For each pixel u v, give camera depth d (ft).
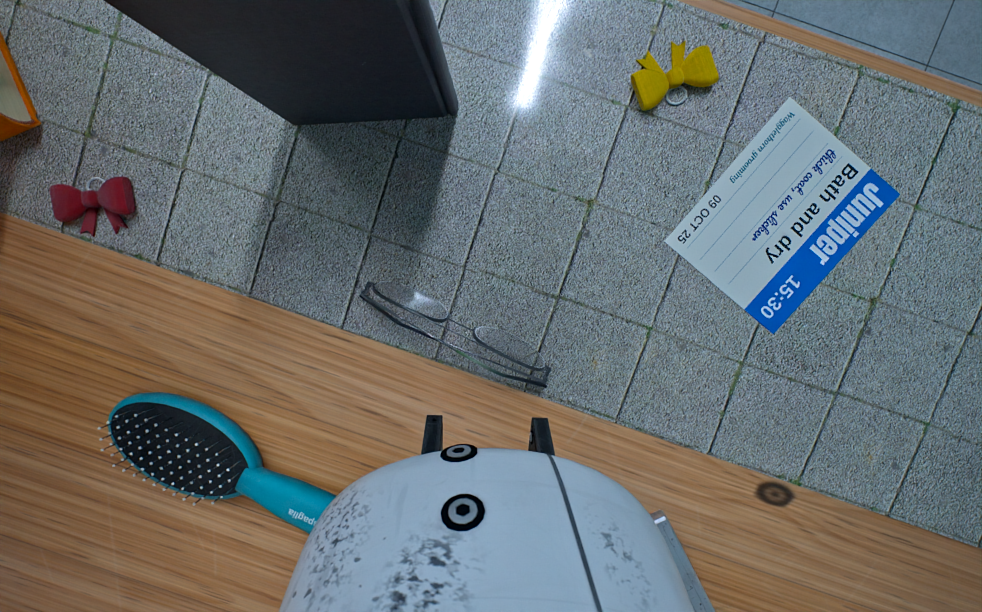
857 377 1.058
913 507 1.080
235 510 1.119
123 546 1.132
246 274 1.067
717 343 1.058
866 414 1.065
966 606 1.102
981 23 3.766
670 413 1.074
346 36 0.652
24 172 1.058
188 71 1.032
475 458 0.296
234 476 1.024
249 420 1.100
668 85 0.989
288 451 1.104
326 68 0.752
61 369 1.099
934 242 1.031
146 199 1.057
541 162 1.033
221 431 1.051
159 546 1.130
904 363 1.054
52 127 1.048
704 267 1.042
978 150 1.013
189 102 1.038
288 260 1.062
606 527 0.264
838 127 1.015
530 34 1.012
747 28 1.002
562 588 0.222
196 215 1.058
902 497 1.079
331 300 1.068
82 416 1.107
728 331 1.056
